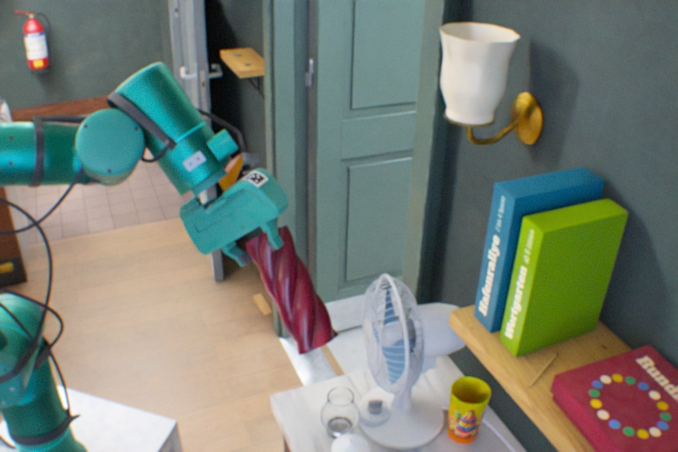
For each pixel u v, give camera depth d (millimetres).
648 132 874
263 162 2826
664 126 845
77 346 2785
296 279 1038
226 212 1008
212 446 2355
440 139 1383
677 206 850
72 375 2628
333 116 2389
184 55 4596
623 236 960
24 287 3136
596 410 808
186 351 2800
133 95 930
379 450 1310
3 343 1041
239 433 2417
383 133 2515
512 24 1106
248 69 2416
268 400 2573
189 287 3203
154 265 3354
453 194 1409
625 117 909
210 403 2543
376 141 2521
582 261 914
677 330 887
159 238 3582
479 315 1027
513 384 917
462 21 1245
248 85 2830
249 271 3341
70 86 5030
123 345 2811
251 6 2573
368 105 2431
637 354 903
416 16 2325
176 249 3493
